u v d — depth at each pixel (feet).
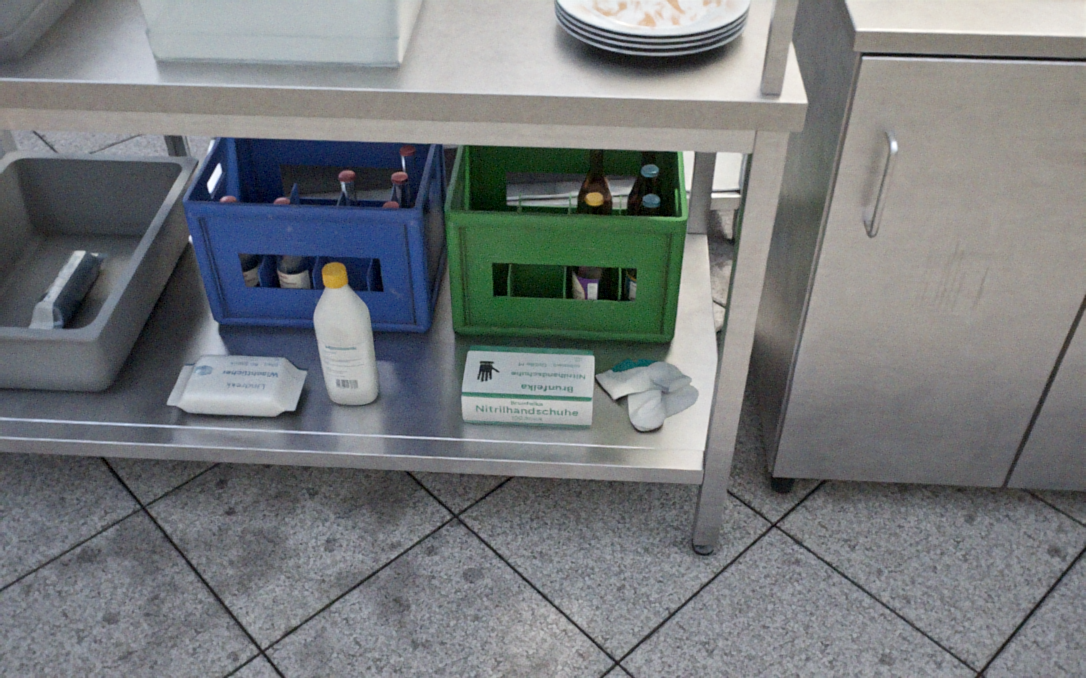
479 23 4.511
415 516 6.137
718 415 5.176
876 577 5.811
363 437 5.620
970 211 4.744
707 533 5.780
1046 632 5.548
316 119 4.238
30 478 6.362
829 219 4.820
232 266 5.997
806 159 5.298
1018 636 5.531
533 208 6.725
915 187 4.680
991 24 4.269
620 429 5.660
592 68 4.202
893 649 5.475
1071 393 5.427
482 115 4.119
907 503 6.203
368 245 5.838
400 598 5.717
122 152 9.147
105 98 4.176
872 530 6.054
